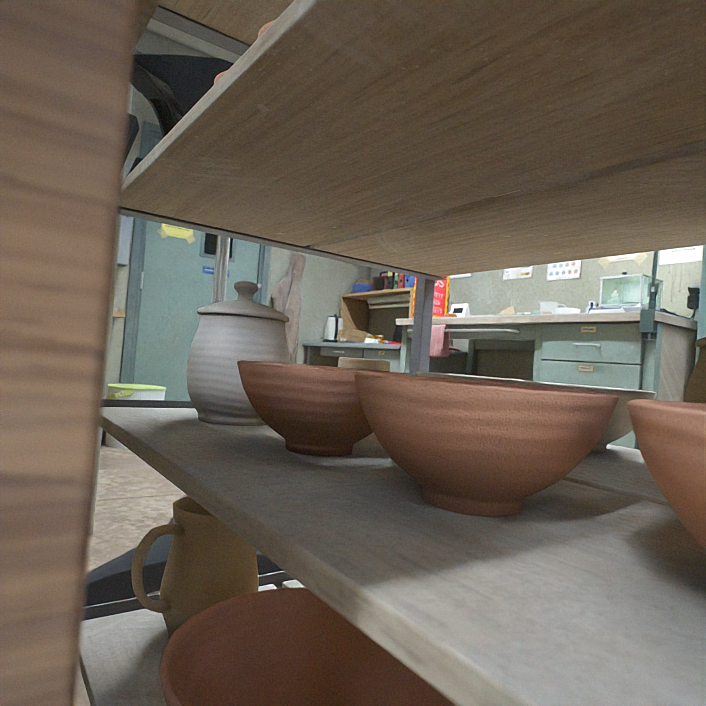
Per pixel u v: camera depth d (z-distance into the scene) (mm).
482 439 248
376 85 306
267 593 530
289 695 481
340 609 188
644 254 2698
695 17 229
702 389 456
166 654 407
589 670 141
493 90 301
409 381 257
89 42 91
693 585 208
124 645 577
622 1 223
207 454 392
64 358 90
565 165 399
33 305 88
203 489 305
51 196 89
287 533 231
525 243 643
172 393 3676
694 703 130
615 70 272
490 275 3510
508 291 3379
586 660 146
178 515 583
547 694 129
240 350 545
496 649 148
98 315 93
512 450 249
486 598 181
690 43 246
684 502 174
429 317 946
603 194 454
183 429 503
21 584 88
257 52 290
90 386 93
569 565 219
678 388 2148
